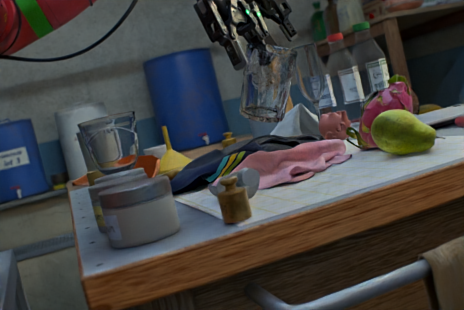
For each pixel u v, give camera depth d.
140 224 0.543
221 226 0.548
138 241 0.544
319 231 0.533
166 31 3.967
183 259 0.493
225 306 0.557
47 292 3.028
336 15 3.932
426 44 4.188
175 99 3.517
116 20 3.859
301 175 0.762
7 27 0.960
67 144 3.367
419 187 0.568
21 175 3.232
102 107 3.446
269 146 0.919
